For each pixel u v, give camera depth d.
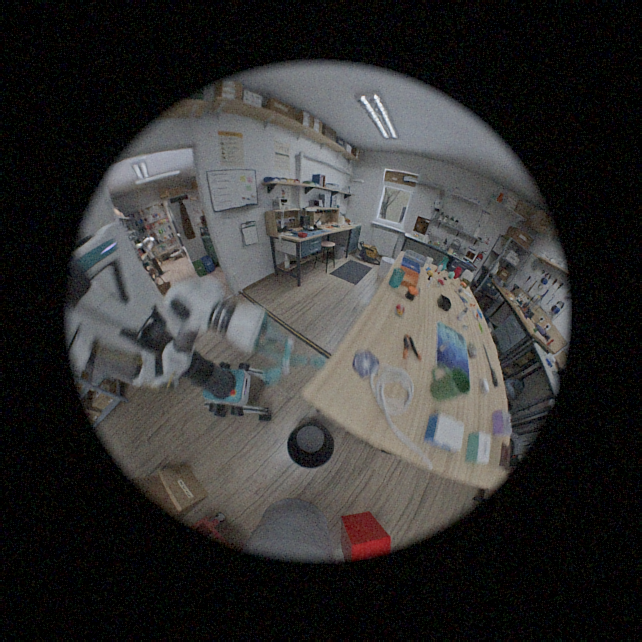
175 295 0.149
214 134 0.521
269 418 0.830
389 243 2.972
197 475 0.412
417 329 0.473
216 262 2.524
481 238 1.498
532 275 0.717
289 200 1.770
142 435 0.424
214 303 0.188
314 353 1.344
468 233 1.641
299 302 1.879
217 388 0.568
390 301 0.589
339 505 0.416
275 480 0.537
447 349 0.400
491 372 0.299
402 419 0.254
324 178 1.808
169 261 3.109
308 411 0.949
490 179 0.788
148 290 0.731
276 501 0.418
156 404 0.685
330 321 1.664
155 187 1.670
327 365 0.365
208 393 0.631
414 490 0.416
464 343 0.418
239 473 0.525
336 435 0.817
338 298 1.991
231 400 0.634
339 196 2.635
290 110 0.640
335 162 1.903
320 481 0.557
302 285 2.177
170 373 0.250
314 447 0.743
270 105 0.494
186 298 0.157
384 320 0.500
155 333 0.273
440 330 0.469
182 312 0.159
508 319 0.900
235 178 1.007
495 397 0.230
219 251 1.373
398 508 0.335
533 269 0.681
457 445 0.150
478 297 1.893
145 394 0.698
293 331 1.514
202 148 0.551
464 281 0.792
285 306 1.807
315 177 1.747
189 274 2.415
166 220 2.463
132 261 0.176
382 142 1.351
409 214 2.342
